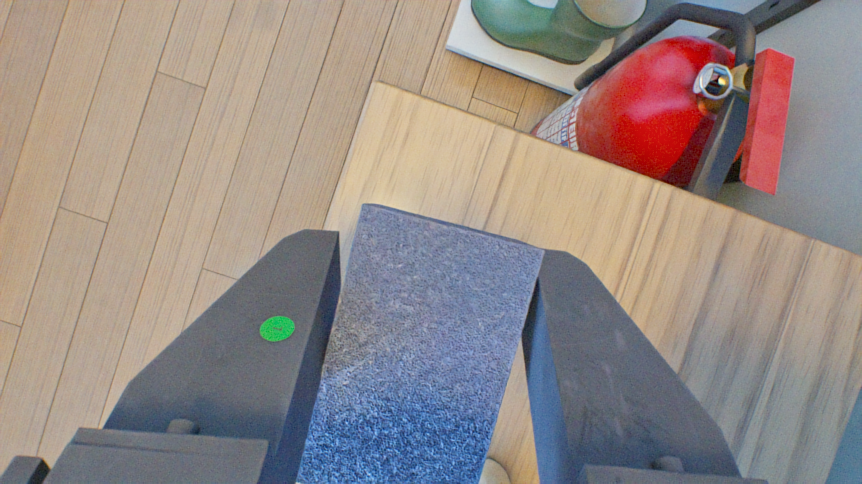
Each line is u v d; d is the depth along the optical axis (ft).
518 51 3.681
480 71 3.948
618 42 3.721
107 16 3.761
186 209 3.865
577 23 2.963
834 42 1.620
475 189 0.958
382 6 3.873
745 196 1.814
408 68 3.907
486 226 0.963
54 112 3.773
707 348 1.000
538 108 3.979
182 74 3.813
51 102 3.768
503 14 3.481
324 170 3.909
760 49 2.016
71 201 3.812
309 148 3.894
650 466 0.336
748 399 1.010
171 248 3.872
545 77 3.702
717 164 1.402
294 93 3.867
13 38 3.730
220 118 3.846
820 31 1.702
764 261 0.998
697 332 0.997
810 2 1.775
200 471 0.288
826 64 1.625
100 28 3.762
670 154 1.609
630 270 0.983
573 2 2.841
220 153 3.859
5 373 3.846
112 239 3.845
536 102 3.976
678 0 3.003
